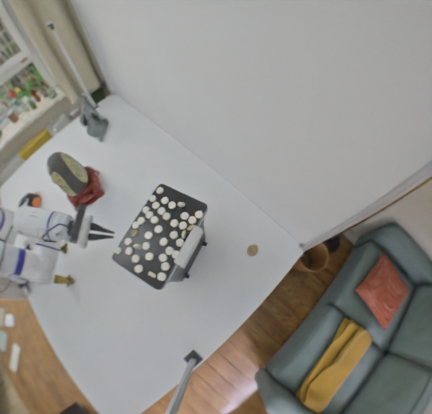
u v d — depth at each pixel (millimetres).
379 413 536
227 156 827
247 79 448
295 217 759
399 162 297
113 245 867
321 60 282
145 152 1086
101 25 686
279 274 821
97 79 1223
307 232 763
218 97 584
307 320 1176
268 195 803
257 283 807
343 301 1015
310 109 386
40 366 1087
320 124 394
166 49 558
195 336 719
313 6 210
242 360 1235
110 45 795
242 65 422
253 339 1299
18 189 1004
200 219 593
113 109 1272
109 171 1037
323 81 313
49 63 846
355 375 812
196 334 722
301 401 760
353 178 422
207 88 586
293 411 646
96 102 1482
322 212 607
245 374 1190
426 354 588
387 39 173
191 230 573
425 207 824
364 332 820
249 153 694
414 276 1000
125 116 1229
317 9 210
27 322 1239
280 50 324
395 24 148
